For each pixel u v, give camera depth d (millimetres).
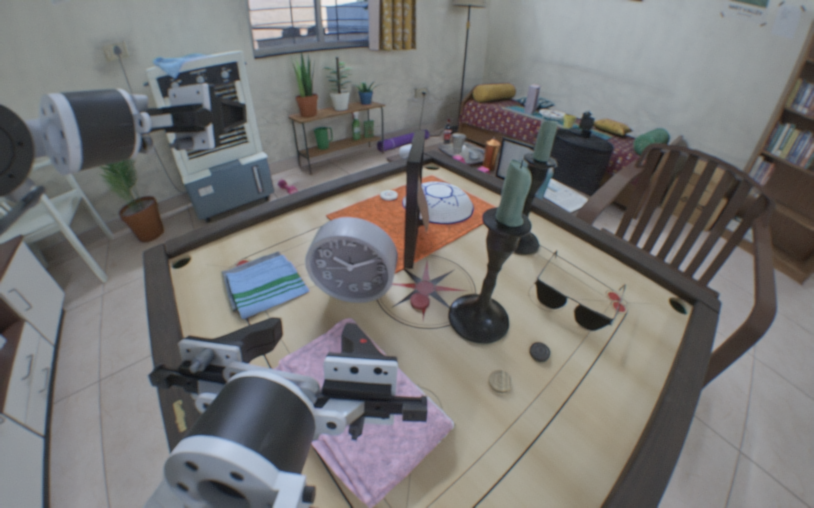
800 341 1026
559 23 2327
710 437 786
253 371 143
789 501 544
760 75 1317
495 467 288
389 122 2844
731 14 1292
